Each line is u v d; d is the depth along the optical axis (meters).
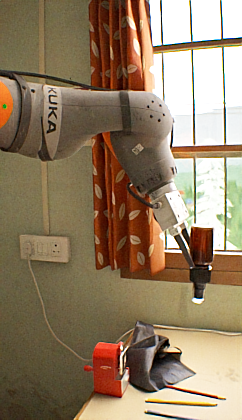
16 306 1.468
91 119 0.645
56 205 1.360
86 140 0.667
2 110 0.570
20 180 1.403
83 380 1.396
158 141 0.695
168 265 1.230
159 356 0.997
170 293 1.245
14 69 1.369
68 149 0.664
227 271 1.168
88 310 1.357
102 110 0.648
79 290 1.361
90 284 1.344
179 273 1.220
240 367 0.954
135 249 1.184
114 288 1.313
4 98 0.572
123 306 1.308
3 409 1.557
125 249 1.250
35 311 1.438
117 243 1.205
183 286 1.228
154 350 0.950
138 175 0.721
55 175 1.349
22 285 1.447
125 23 1.110
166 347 1.094
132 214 1.157
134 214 1.163
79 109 0.643
